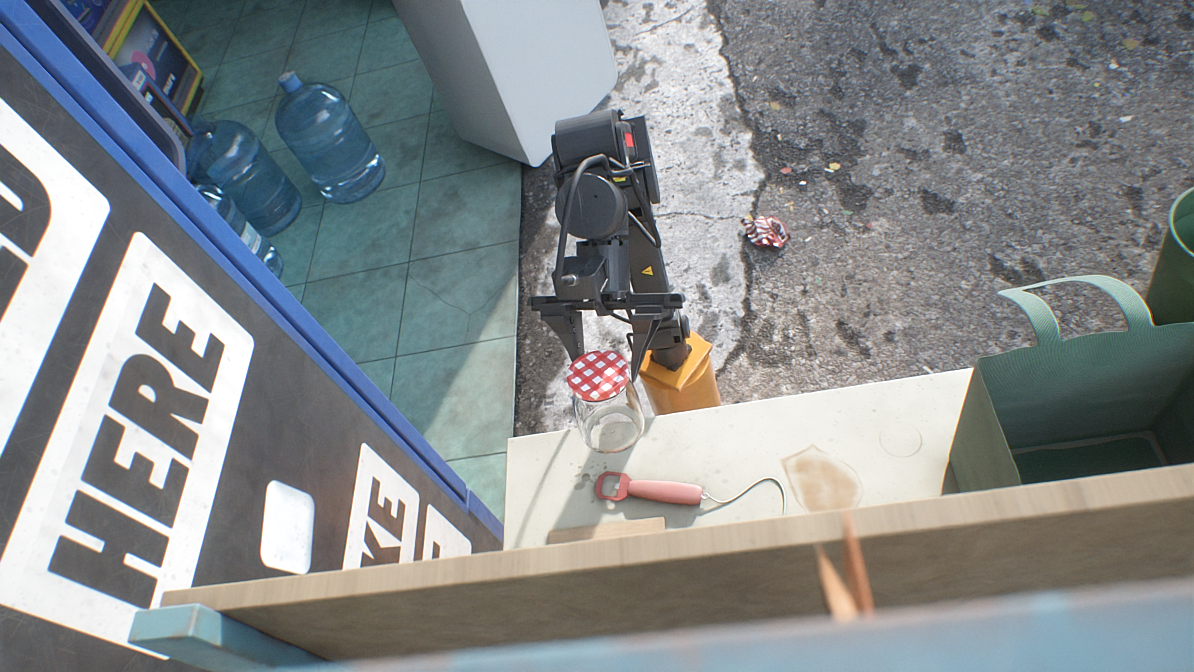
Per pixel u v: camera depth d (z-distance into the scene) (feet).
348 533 3.877
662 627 1.708
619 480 3.732
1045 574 1.488
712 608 1.600
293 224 9.723
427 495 4.861
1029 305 2.824
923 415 3.527
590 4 8.630
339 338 8.426
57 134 2.519
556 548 1.423
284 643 1.707
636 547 1.386
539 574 1.405
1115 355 2.752
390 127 10.341
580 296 2.460
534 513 3.749
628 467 3.758
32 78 2.456
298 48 12.144
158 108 9.813
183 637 1.444
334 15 12.437
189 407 2.920
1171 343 2.705
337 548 3.756
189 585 2.768
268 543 3.246
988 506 1.272
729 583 1.469
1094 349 2.752
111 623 2.416
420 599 1.495
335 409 3.953
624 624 1.679
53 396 2.348
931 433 3.471
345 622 1.609
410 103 10.532
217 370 3.112
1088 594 0.328
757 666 0.344
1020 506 1.260
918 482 3.366
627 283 2.710
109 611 2.416
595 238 2.524
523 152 8.839
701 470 3.654
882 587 1.520
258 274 3.506
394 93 10.764
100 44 10.005
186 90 11.573
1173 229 5.539
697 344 4.377
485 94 8.333
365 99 10.865
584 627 1.689
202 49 12.959
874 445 3.508
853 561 0.548
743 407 3.780
